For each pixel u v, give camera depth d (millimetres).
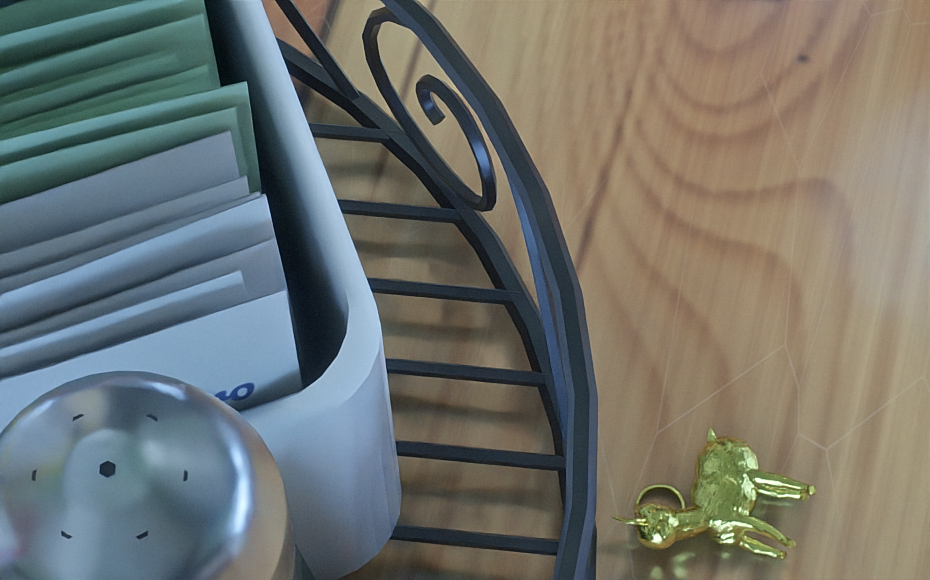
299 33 381
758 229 379
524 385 363
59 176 302
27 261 296
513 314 368
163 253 293
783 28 396
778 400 366
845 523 357
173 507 236
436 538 351
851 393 366
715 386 367
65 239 296
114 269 292
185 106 302
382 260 379
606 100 391
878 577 353
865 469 360
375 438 319
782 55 394
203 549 236
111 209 305
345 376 304
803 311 373
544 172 385
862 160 384
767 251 377
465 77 341
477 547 352
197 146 302
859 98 390
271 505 243
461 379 364
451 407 367
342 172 386
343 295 310
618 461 362
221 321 291
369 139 383
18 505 238
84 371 289
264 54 326
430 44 345
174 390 244
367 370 306
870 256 377
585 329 324
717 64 393
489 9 399
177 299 290
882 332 371
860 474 360
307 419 303
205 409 243
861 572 353
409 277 377
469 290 369
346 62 395
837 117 388
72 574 235
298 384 309
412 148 381
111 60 308
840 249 377
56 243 296
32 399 290
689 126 388
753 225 380
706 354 370
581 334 322
